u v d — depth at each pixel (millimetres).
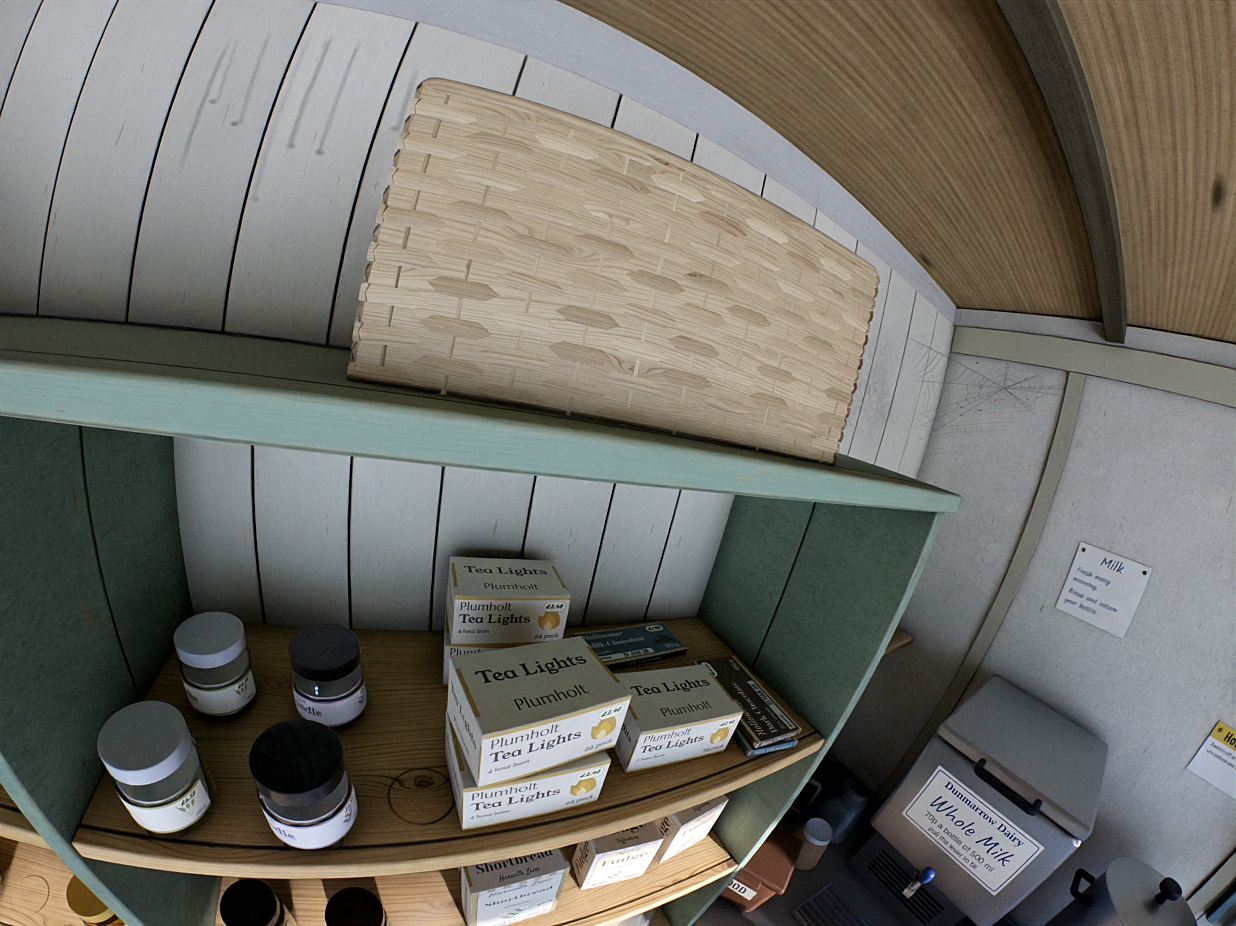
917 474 947
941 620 840
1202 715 293
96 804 132
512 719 259
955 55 254
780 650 540
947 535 861
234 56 223
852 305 255
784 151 533
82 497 180
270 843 189
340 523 423
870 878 663
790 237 225
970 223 530
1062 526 620
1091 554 557
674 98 444
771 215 216
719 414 241
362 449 136
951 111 333
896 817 534
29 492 127
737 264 218
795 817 881
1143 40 108
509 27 337
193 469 331
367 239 356
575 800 309
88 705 161
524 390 199
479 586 416
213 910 231
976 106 304
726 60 400
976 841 402
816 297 243
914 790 523
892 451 854
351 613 467
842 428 280
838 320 254
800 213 567
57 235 190
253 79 243
